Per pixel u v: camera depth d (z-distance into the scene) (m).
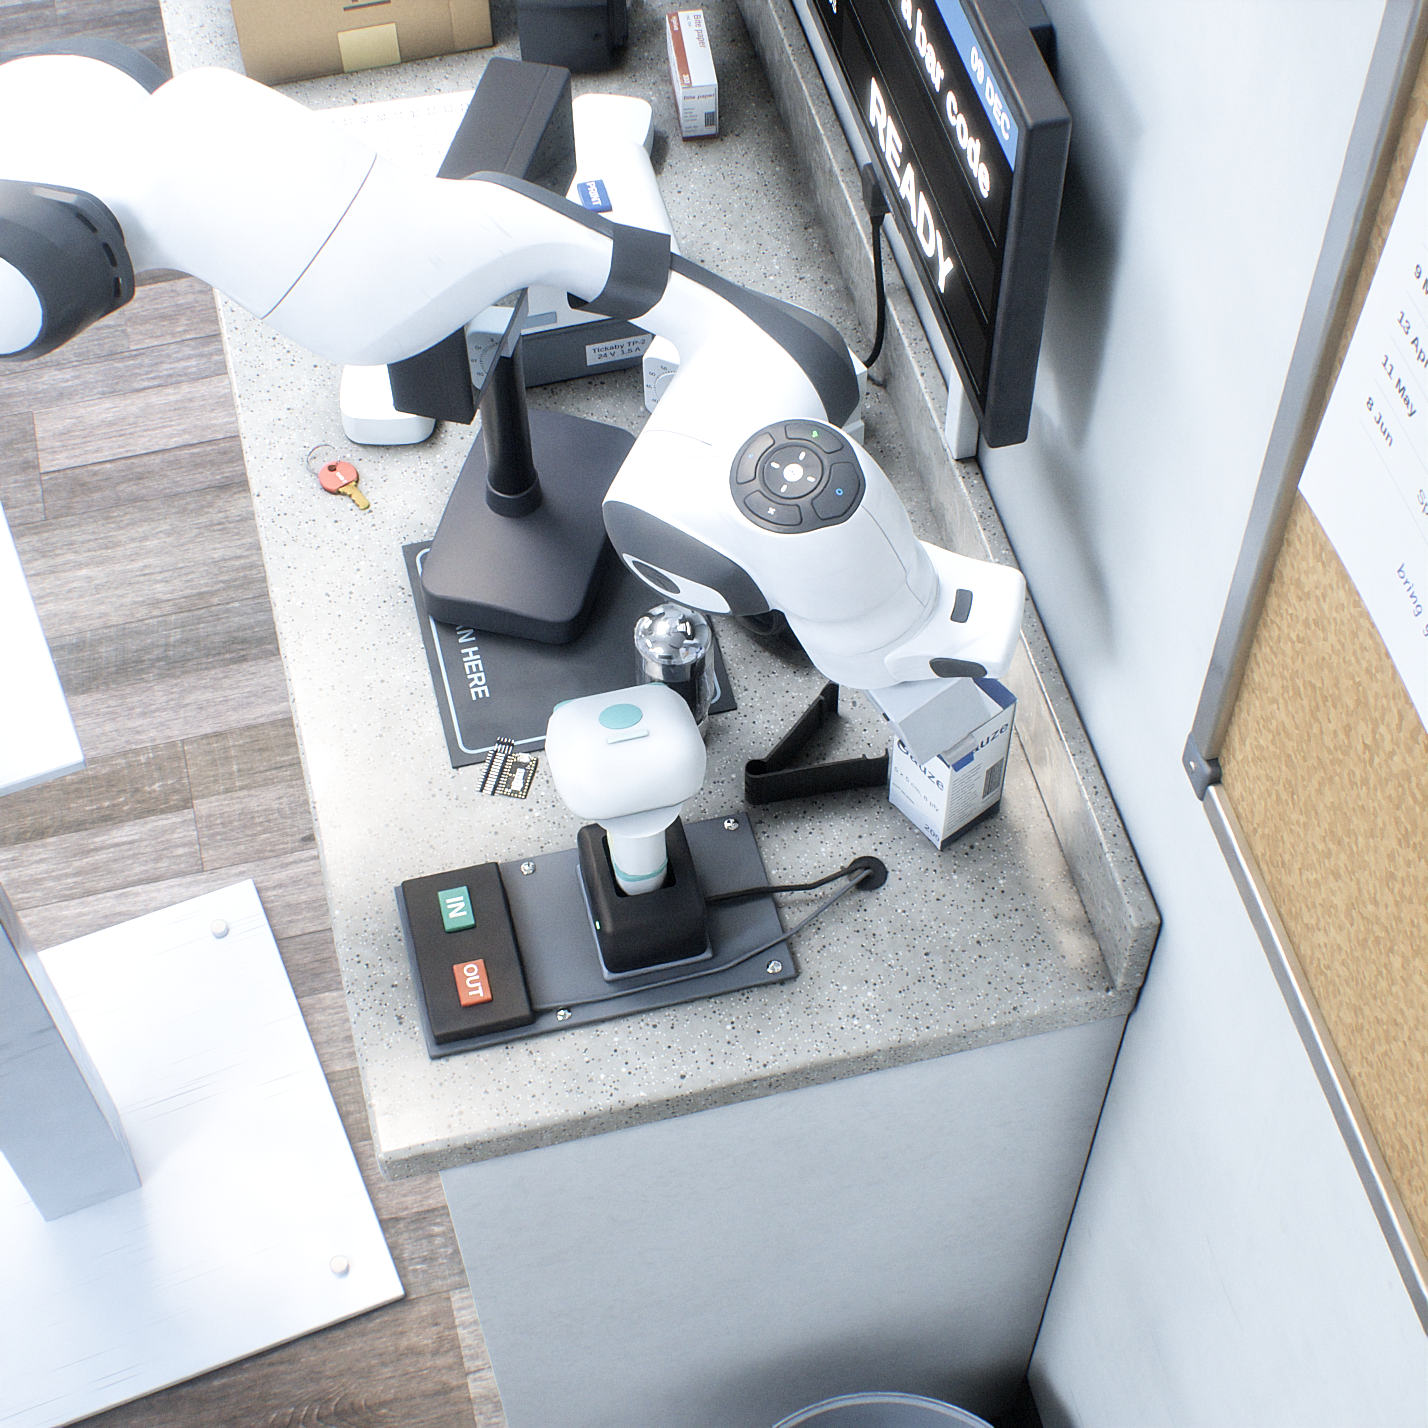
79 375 3.120
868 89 1.509
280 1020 2.595
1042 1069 1.690
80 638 2.891
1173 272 1.264
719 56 2.097
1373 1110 1.196
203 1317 2.415
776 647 1.754
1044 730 1.635
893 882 1.646
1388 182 0.962
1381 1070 1.174
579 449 1.809
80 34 3.478
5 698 1.725
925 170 1.419
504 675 1.742
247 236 1.276
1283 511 1.137
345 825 1.678
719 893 1.637
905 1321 2.060
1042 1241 1.977
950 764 1.519
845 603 1.348
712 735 1.714
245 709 2.831
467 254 1.317
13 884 2.707
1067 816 1.624
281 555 1.808
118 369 3.124
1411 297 0.959
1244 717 1.260
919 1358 2.151
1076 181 1.388
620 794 1.470
